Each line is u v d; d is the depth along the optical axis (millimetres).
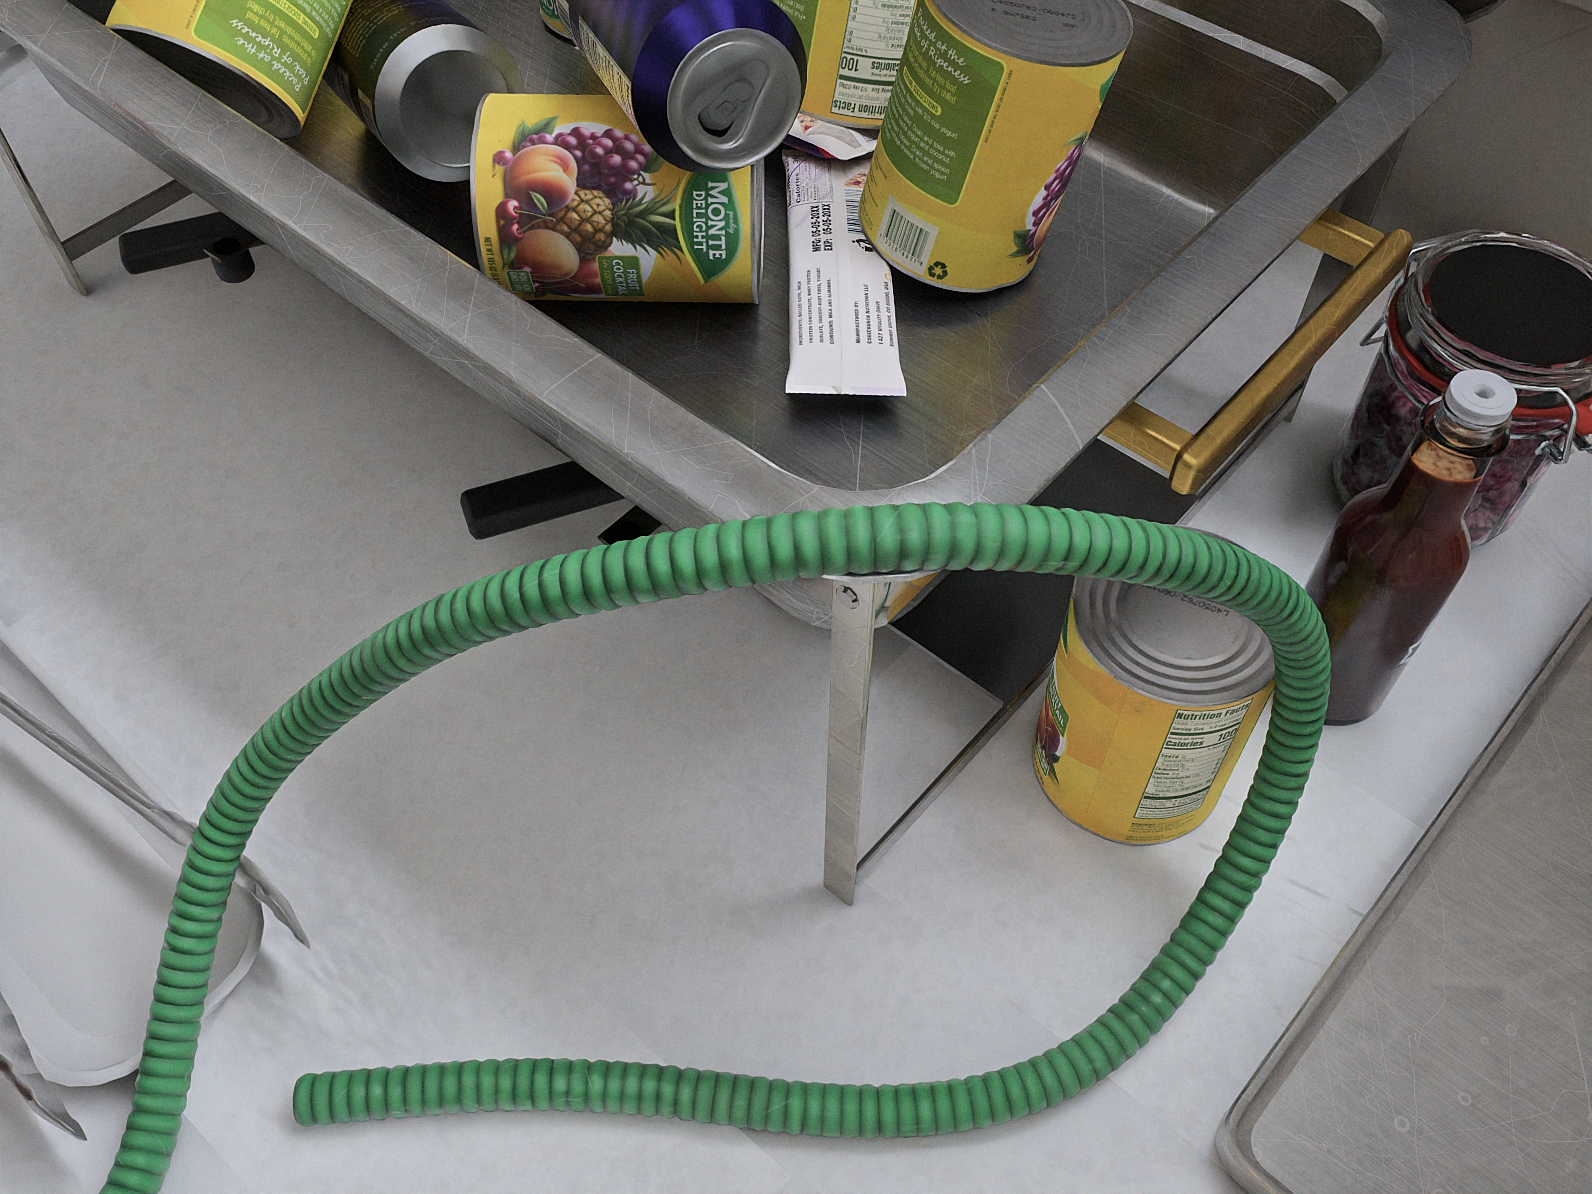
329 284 549
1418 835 543
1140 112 595
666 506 465
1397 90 479
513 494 582
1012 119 490
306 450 663
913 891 530
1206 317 413
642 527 530
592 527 635
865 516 344
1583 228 737
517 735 571
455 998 506
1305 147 460
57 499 646
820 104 586
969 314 557
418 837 544
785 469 509
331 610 608
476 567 622
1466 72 729
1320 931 520
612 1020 501
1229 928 492
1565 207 737
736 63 437
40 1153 475
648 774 560
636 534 528
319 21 540
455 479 652
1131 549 362
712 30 430
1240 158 576
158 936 515
